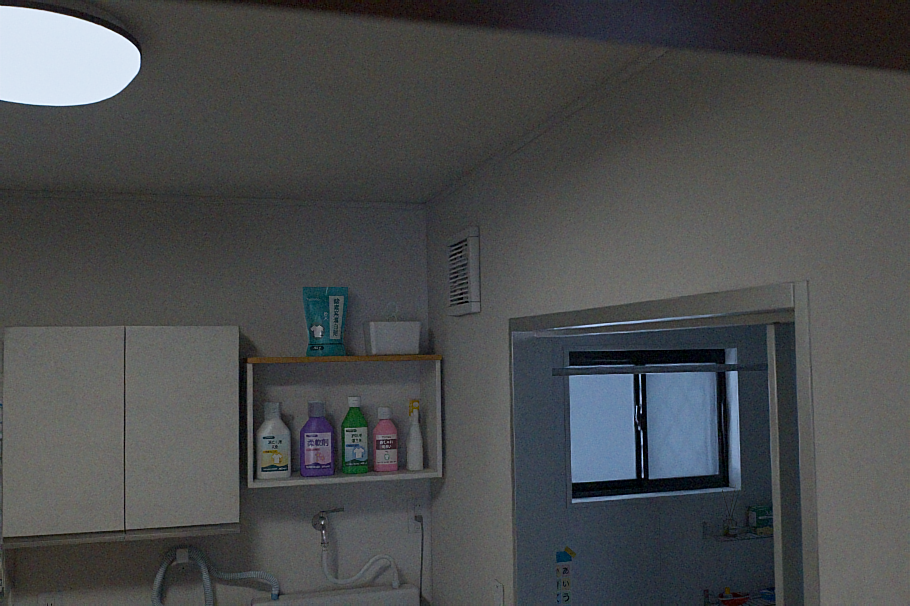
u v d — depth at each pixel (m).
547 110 1.896
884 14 0.371
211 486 2.548
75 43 1.257
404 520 2.954
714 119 1.345
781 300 1.186
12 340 2.414
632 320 1.595
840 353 1.079
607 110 1.698
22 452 2.405
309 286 2.907
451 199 2.743
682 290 1.435
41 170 2.395
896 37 0.399
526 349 2.217
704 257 1.373
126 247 2.744
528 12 0.365
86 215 2.715
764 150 1.226
